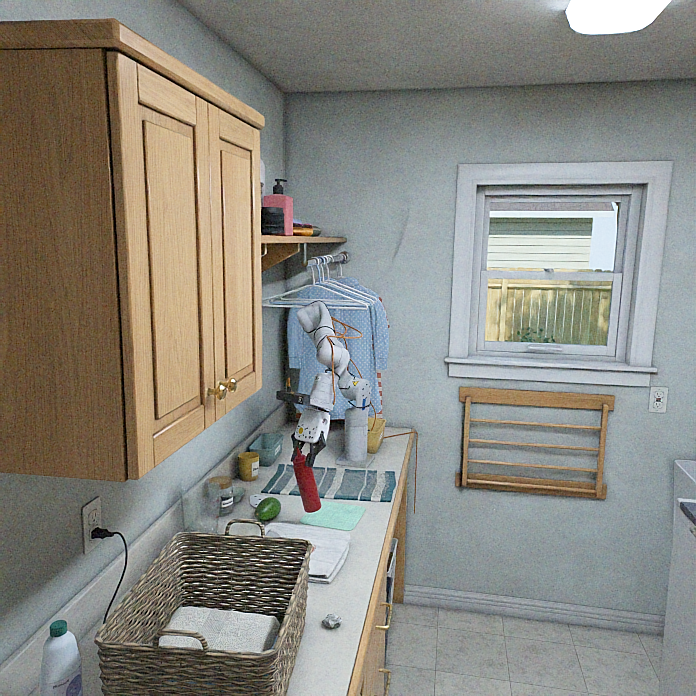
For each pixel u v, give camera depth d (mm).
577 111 2672
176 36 1795
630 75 2524
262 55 2291
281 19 1916
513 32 2010
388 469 2484
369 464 2536
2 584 1195
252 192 1488
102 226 932
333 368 1987
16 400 1007
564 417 2896
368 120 2828
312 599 1588
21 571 1245
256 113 1456
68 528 1387
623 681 2667
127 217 929
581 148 2693
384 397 3032
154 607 1365
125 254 936
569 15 1796
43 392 996
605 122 2661
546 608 3056
